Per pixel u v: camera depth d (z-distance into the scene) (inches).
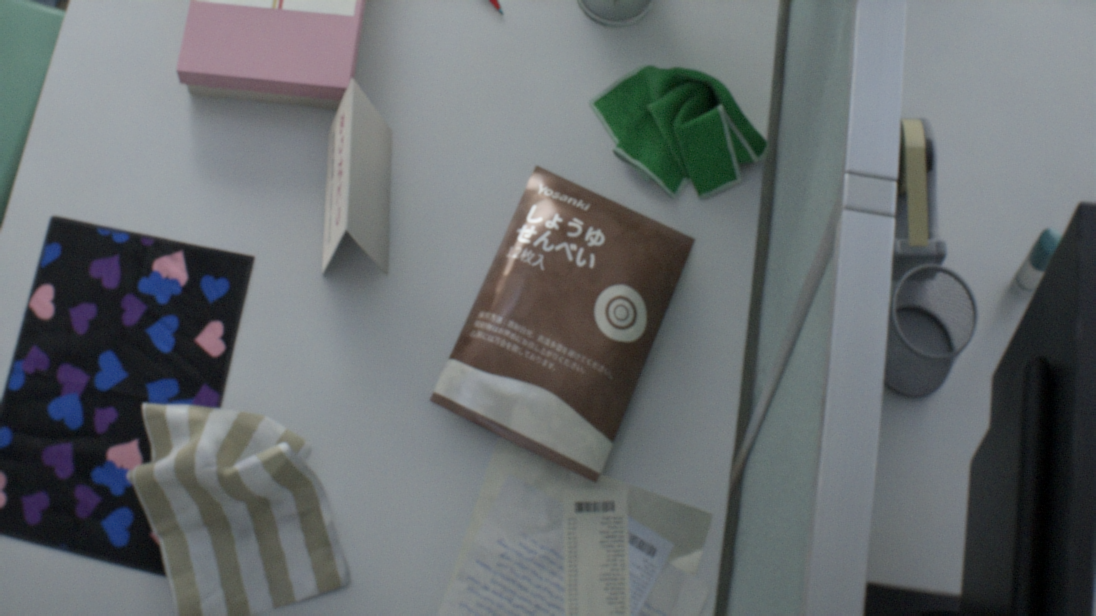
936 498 56.78
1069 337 42.53
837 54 48.12
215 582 55.54
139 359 59.97
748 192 63.04
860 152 41.78
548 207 61.08
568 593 56.14
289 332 60.53
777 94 67.85
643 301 59.34
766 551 47.52
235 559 56.24
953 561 55.74
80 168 63.48
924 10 65.71
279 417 59.07
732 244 62.08
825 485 37.92
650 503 57.64
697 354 60.15
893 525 56.38
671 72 63.68
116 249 61.93
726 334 60.49
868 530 37.41
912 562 55.76
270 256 61.88
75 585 56.17
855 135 42.00
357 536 57.13
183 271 61.55
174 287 61.26
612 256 59.87
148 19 66.45
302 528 56.87
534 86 65.08
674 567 56.57
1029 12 65.68
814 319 44.79
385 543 57.02
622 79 65.06
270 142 64.00
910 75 64.38
